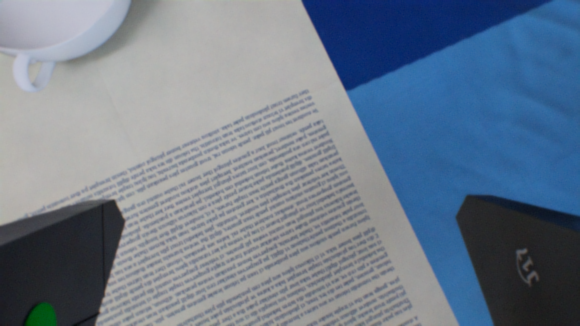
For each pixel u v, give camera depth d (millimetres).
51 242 75
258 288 282
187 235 281
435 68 308
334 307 284
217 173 287
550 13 320
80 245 86
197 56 294
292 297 283
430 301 290
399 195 296
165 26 294
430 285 291
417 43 309
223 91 293
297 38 301
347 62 303
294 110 296
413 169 299
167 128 287
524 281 81
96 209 94
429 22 311
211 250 282
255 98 294
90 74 287
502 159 305
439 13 313
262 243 285
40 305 70
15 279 64
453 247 296
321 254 287
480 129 306
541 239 76
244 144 291
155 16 295
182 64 293
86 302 88
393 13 310
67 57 251
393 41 307
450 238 296
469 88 308
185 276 279
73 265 83
